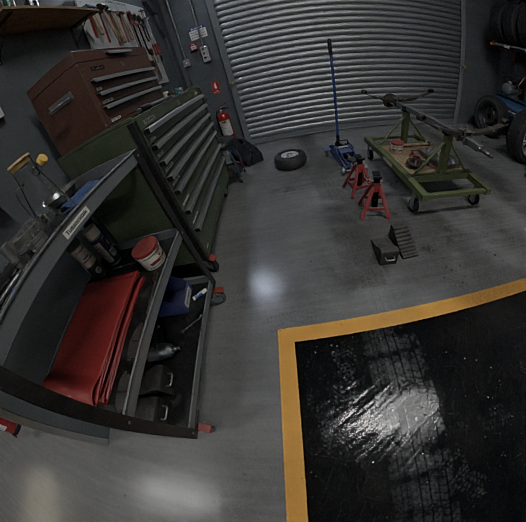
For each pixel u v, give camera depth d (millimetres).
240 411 838
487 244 1098
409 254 1168
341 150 1944
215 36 1840
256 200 1853
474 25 1403
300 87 2311
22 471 583
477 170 1622
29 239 396
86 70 521
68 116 602
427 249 1181
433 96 2257
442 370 763
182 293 1125
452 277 1027
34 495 495
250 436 764
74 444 761
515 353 687
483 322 831
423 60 1927
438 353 813
